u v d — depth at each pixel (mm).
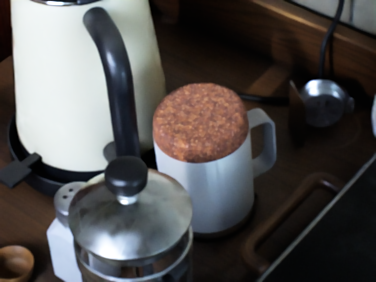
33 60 909
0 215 965
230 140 838
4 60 1162
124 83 827
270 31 1083
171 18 1194
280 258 831
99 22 842
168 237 694
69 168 957
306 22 1037
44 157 965
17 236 940
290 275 809
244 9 1095
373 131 990
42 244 929
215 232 898
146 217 698
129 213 701
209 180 855
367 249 821
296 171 970
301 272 810
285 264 820
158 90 957
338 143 994
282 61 1093
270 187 957
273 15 1066
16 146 1014
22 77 937
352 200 868
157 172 744
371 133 1000
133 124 854
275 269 817
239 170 864
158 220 697
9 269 906
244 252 845
